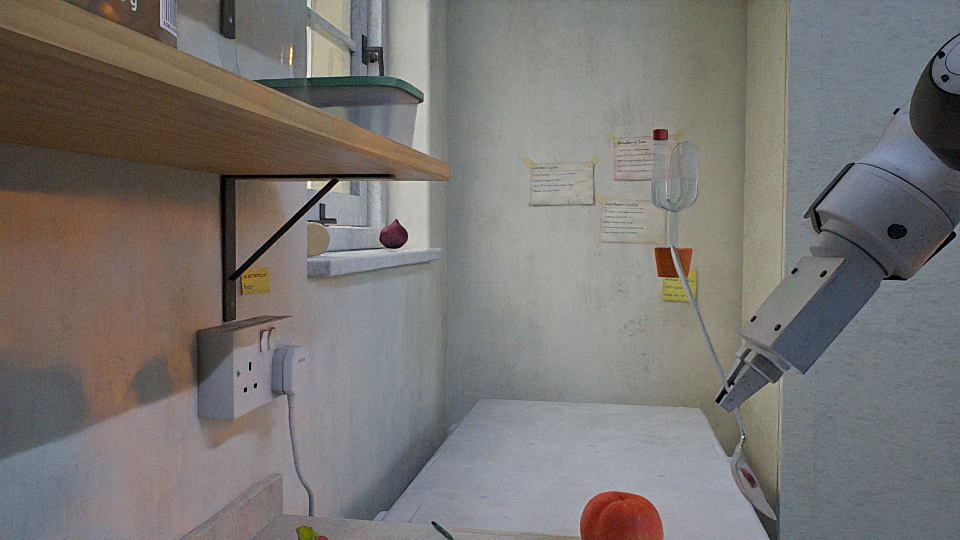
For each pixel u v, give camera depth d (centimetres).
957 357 133.6
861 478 136.9
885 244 57.4
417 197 174.5
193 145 53.1
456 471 127.5
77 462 59.9
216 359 76.6
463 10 190.7
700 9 181.3
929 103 49.0
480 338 192.7
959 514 134.4
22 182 54.0
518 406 175.3
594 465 131.3
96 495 62.2
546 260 189.3
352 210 161.7
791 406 137.8
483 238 191.7
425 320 171.6
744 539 100.0
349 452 122.7
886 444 136.0
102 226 62.6
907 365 135.0
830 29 135.3
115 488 64.5
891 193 57.6
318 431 109.4
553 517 107.2
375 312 135.1
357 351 125.8
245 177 81.0
